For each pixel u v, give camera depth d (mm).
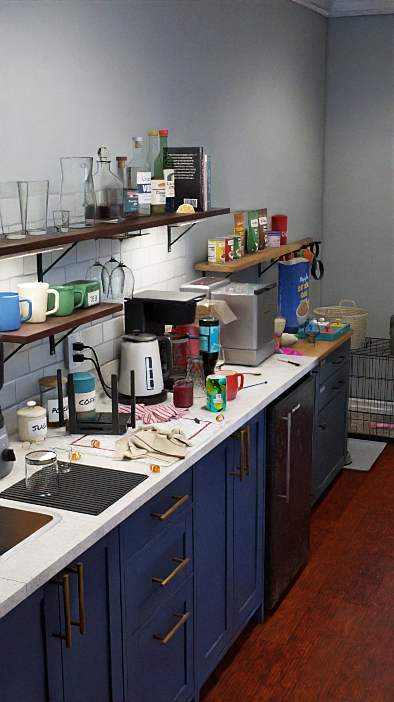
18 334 2343
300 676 2927
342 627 3226
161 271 3494
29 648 1813
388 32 5198
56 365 2839
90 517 2025
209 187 3341
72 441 2539
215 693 2839
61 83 2739
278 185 4755
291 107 4845
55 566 1814
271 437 3120
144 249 3342
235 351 3408
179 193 3325
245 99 4196
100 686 2121
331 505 4329
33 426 2532
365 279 5570
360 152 5414
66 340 2854
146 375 2893
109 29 2978
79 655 2012
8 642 1740
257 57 4295
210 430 2632
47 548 1869
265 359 3527
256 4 4222
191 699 2659
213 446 2577
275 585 3285
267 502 3182
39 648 1849
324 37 5312
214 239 3802
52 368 2819
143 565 2269
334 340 4302
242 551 3008
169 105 3450
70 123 2807
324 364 4144
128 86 3134
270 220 4683
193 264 3799
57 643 1900
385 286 5528
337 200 5536
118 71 3059
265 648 3093
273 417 3103
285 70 4698
